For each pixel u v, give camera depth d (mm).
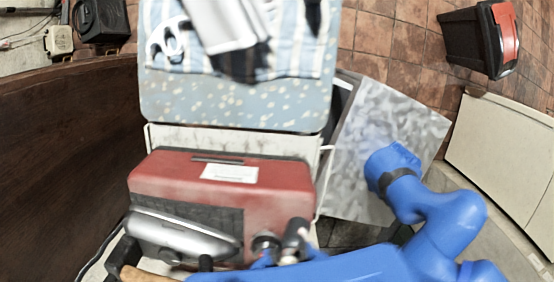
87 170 502
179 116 414
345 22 1089
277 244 343
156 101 402
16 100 247
